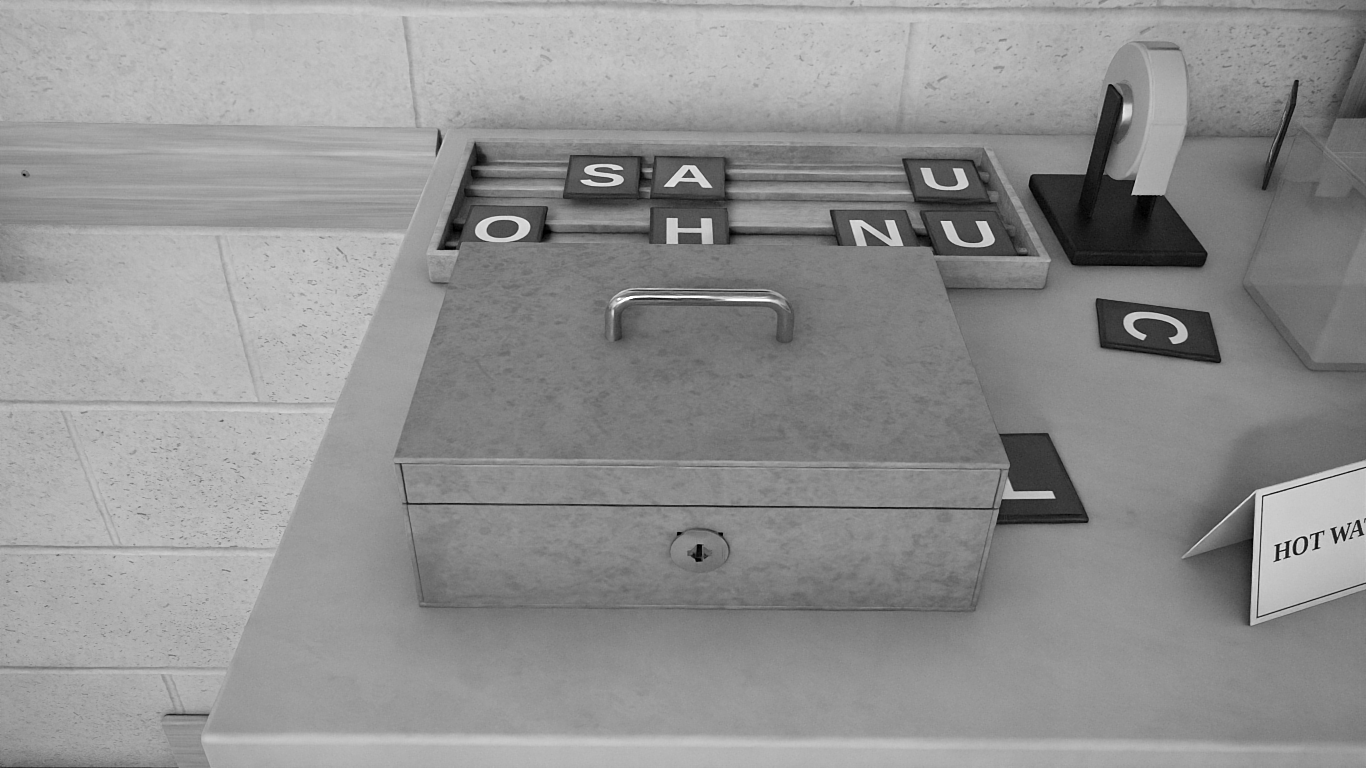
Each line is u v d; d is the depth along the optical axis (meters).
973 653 0.490
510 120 0.953
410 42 0.914
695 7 0.897
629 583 0.498
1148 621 0.506
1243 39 0.913
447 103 0.944
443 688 0.471
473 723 0.457
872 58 0.922
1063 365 0.667
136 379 1.111
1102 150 0.768
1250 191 0.856
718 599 0.504
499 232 0.758
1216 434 0.616
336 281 1.045
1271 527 0.494
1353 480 0.503
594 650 0.488
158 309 1.063
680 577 0.496
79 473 1.182
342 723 0.457
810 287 0.567
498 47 0.916
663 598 0.504
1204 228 0.807
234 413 1.136
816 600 0.504
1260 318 0.712
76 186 0.967
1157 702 0.470
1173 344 0.680
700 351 0.520
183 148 0.948
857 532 0.480
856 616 0.506
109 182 0.965
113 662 1.356
